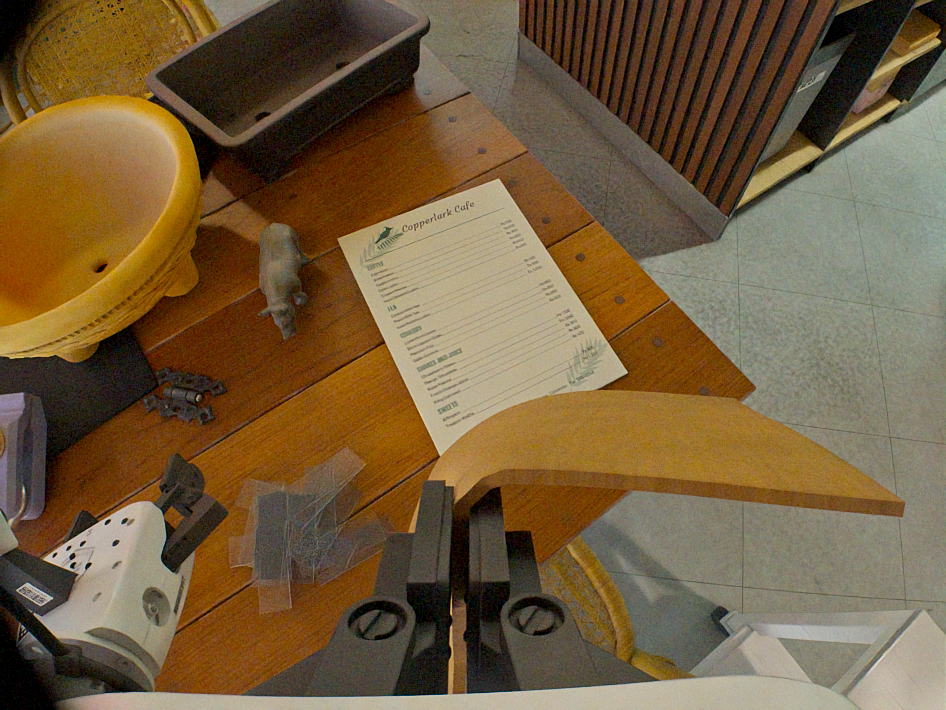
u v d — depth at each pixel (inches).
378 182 25.23
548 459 4.81
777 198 66.66
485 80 72.03
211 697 2.00
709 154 55.76
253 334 21.28
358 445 19.69
